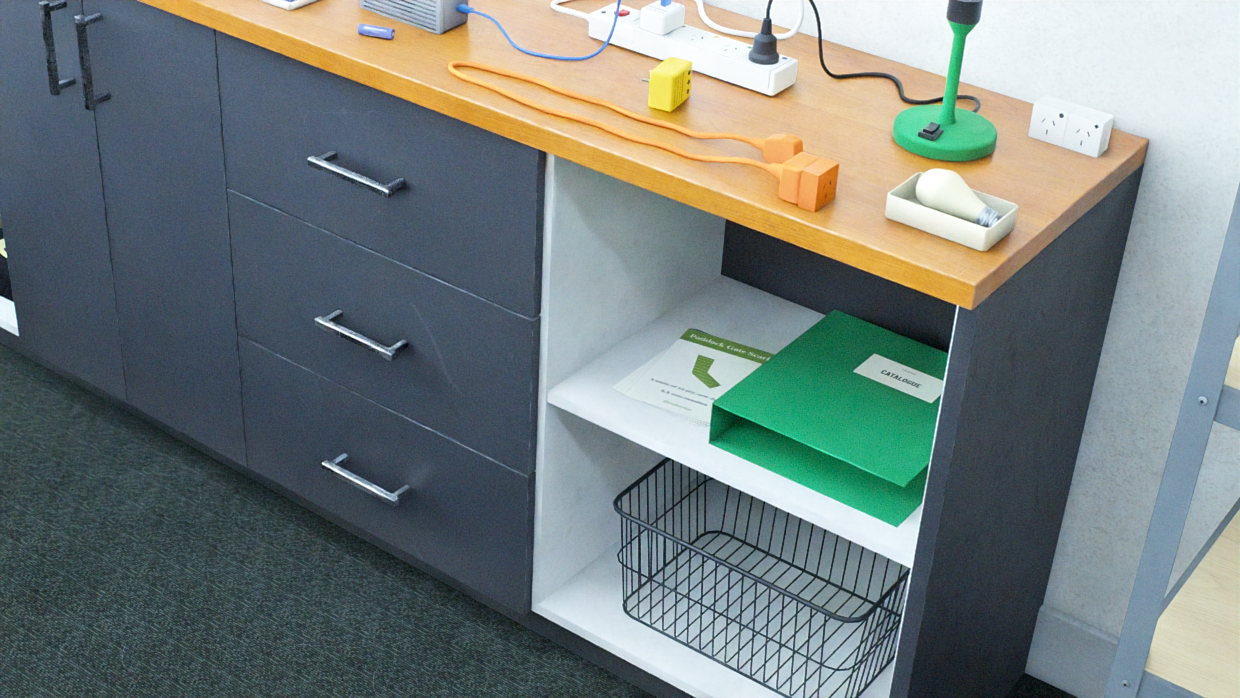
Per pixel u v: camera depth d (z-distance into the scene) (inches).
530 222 90.62
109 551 112.59
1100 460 98.51
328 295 102.95
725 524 111.87
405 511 107.07
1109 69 88.67
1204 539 96.57
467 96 88.86
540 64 92.80
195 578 110.80
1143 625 75.78
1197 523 96.42
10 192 118.95
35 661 103.63
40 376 129.16
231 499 117.87
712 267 107.29
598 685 104.46
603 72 92.33
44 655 104.11
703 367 98.90
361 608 109.21
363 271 100.17
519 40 95.45
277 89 98.17
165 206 108.98
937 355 96.72
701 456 91.99
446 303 97.05
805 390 93.05
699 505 113.43
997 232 77.85
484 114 88.31
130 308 115.96
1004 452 87.24
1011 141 87.66
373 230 98.20
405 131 93.39
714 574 107.58
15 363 130.45
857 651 94.86
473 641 107.18
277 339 107.68
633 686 104.54
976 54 92.79
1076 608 103.70
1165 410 94.74
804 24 98.39
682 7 93.80
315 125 97.50
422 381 101.04
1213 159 87.33
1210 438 93.80
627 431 94.04
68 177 114.05
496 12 98.76
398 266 98.18
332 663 104.87
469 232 93.64
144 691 102.01
